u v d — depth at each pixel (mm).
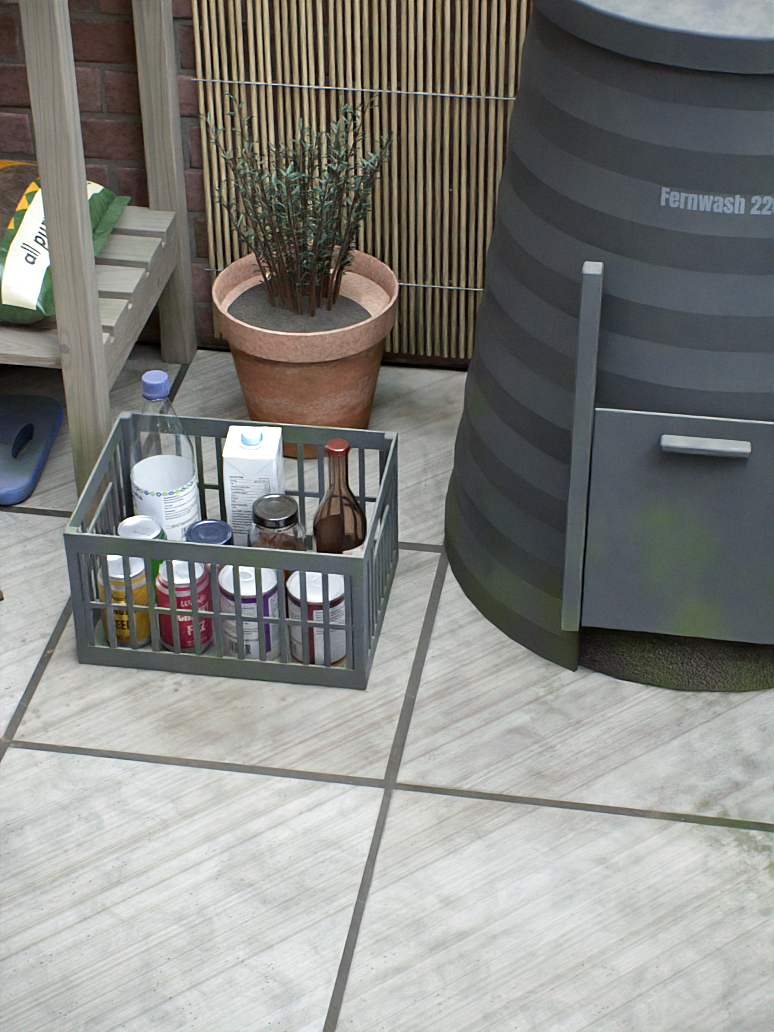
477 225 2972
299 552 2405
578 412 2320
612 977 2136
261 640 2490
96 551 2450
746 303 2246
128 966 2155
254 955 2165
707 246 2223
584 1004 2107
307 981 2136
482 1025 2086
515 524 2518
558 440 2417
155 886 2248
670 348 2291
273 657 2548
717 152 2172
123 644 2553
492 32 2779
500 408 2498
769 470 2320
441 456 2927
